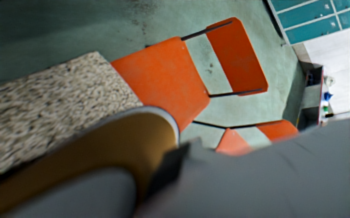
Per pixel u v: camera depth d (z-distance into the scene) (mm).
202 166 56
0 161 272
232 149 837
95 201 54
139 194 62
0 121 273
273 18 3194
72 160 67
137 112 102
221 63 826
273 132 873
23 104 281
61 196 56
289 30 2966
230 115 1463
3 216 56
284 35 3011
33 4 746
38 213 53
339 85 3652
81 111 305
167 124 102
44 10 754
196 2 1622
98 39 819
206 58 1502
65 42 756
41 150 285
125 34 914
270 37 2846
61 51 745
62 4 784
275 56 2778
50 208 53
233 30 788
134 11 1000
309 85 3336
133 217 61
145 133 80
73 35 774
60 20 766
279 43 3077
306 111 2645
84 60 317
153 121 94
